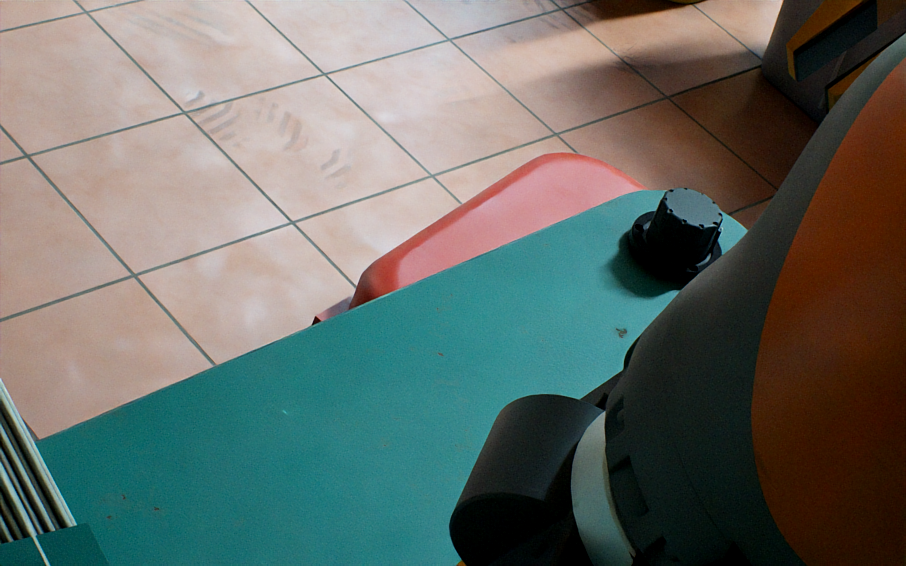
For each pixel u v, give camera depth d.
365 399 0.763
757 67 2.463
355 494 0.722
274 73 2.173
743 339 0.426
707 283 0.457
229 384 0.749
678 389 0.449
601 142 2.241
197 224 1.939
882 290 0.380
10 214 1.876
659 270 0.871
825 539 0.421
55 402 1.704
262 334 1.841
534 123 2.234
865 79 0.419
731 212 2.202
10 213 1.877
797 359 0.406
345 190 2.045
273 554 0.690
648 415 0.459
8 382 1.708
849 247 0.392
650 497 0.459
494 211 1.327
